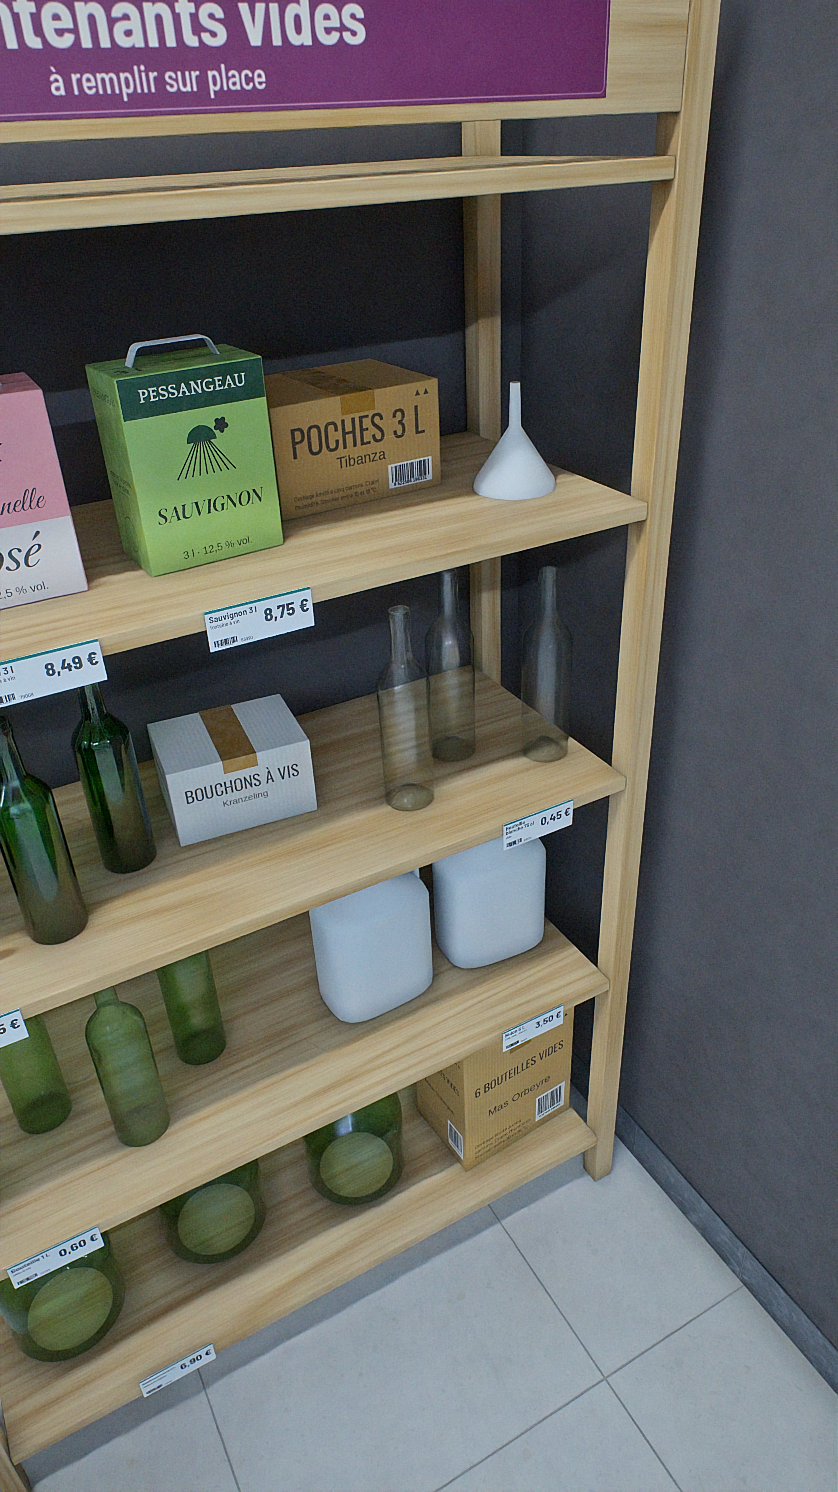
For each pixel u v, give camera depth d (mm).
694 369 1276
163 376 1030
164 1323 1660
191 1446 1628
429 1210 1813
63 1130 1494
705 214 1188
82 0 757
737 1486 1548
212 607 1041
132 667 1512
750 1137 1663
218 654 1573
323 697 1708
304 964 1771
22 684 972
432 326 1502
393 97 896
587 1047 2096
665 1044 1816
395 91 895
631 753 1462
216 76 822
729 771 1442
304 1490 1568
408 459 1319
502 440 1303
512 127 1426
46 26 753
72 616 1036
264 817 1417
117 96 795
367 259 1409
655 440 1221
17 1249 1336
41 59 761
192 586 1092
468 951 1718
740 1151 1701
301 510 1267
